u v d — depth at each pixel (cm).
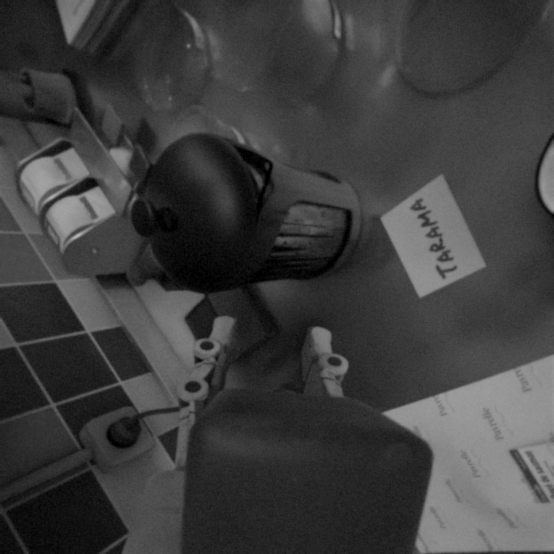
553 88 22.3
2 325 46.7
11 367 44.9
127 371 54.7
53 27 49.9
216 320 18.9
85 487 43.4
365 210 32.1
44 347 48.7
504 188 25.5
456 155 26.6
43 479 39.5
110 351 54.6
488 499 32.9
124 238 50.8
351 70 28.9
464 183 26.9
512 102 23.7
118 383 52.8
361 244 33.5
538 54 22.2
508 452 30.1
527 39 22.3
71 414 46.6
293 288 40.1
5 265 51.0
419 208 29.3
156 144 45.5
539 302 26.6
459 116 25.7
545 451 28.1
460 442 32.7
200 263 22.6
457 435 32.7
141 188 49.8
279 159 35.6
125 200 44.7
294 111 33.0
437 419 34.3
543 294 26.3
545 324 26.8
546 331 26.9
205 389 15.2
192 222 21.2
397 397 36.8
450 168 27.1
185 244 22.2
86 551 40.3
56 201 46.9
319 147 32.7
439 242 29.2
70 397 47.5
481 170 26.0
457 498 36.2
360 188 31.7
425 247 30.0
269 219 21.8
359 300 35.6
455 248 28.7
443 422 33.8
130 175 50.3
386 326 34.8
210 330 51.6
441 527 38.9
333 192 28.3
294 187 23.7
